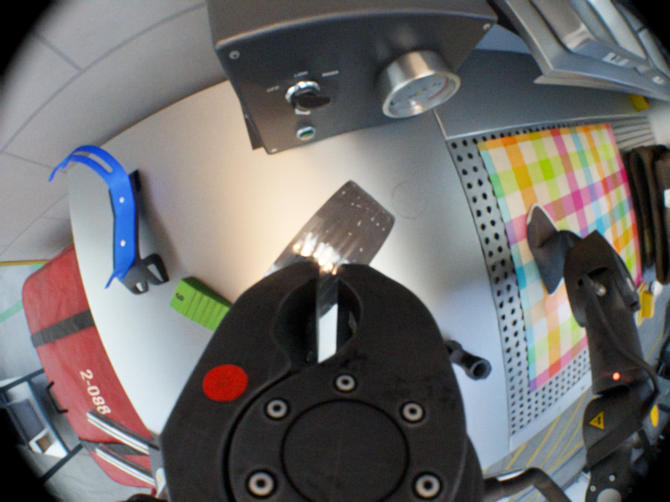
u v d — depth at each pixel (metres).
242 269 0.280
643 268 0.375
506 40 0.288
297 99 0.164
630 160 0.351
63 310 0.356
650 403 0.082
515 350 0.320
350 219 0.163
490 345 0.314
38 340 0.333
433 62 0.152
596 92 0.357
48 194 0.281
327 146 0.290
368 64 0.163
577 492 1.318
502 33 0.269
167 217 0.270
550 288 0.315
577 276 0.234
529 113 0.324
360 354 0.059
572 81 0.141
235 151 0.279
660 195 0.313
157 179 0.268
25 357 0.925
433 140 0.304
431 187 0.303
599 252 0.209
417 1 0.111
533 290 0.321
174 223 0.271
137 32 0.151
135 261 0.224
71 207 0.249
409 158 0.300
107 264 0.259
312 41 0.122
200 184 0.275
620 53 0.097
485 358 0.313
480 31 0.135
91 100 0.192
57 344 0.351
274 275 0.103
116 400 0.367
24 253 0.373
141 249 0.266
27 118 0.132
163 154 0.268
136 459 0.368
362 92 0.204
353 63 0.157
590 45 0.103
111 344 0.258
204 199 0.275
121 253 0.225
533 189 0.322
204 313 0.253
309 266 0.119
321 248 0.154
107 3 0.097
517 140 0.319
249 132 0.277
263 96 0.164
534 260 0.321
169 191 0.270
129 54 0.171
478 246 0.310
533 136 0.324
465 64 0.312
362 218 0.168
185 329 0.272
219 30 0.099
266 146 0.252
